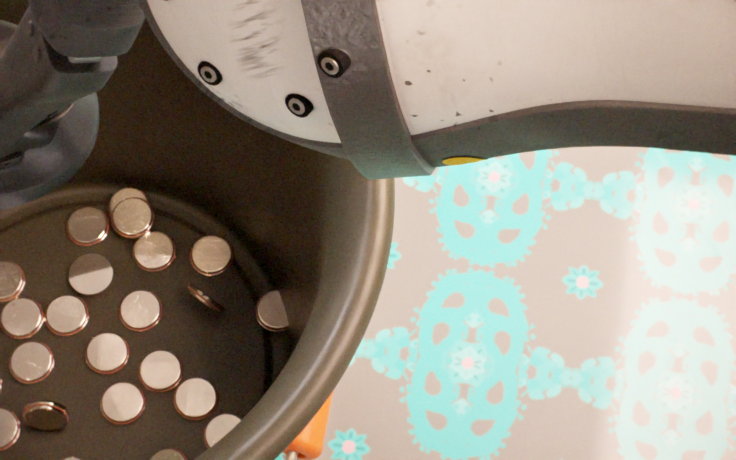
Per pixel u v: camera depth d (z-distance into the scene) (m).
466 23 0.315
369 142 0.339
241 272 0.998
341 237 0.769
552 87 0.322
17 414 0.965
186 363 0.975
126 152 0.990
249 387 0.969
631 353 0.981
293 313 0.956
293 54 0.330
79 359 0.977
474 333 0.986
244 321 0.984
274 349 0.981
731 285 0.996
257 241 0.985
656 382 0.974
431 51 0.321
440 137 0.341
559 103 0.325
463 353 0.982
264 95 0.342
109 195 1.019
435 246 1.007
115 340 0.976
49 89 0.530
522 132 0.335
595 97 0.321
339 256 0.765
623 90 0.318
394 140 0.338
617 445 0.960
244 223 0.986
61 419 0.949
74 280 0.990
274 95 0.340
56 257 1.000
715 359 0.979
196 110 0.926
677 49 0.306
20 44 0.540
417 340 0.985
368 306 0.743
